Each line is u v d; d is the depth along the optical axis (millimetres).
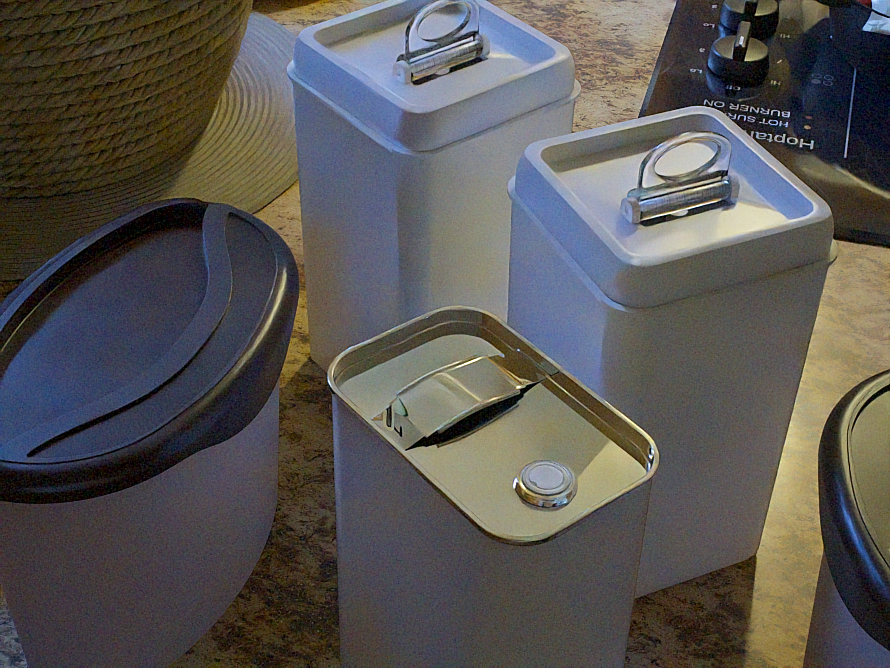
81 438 548
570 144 613
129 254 648
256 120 979
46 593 583
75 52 809
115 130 874
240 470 622
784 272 574
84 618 593
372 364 529
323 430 753
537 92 660
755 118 992
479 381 516
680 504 638
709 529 659
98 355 594
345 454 523
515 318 646
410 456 484
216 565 633
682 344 574
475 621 491
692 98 1010
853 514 526
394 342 537
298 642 648
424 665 537
